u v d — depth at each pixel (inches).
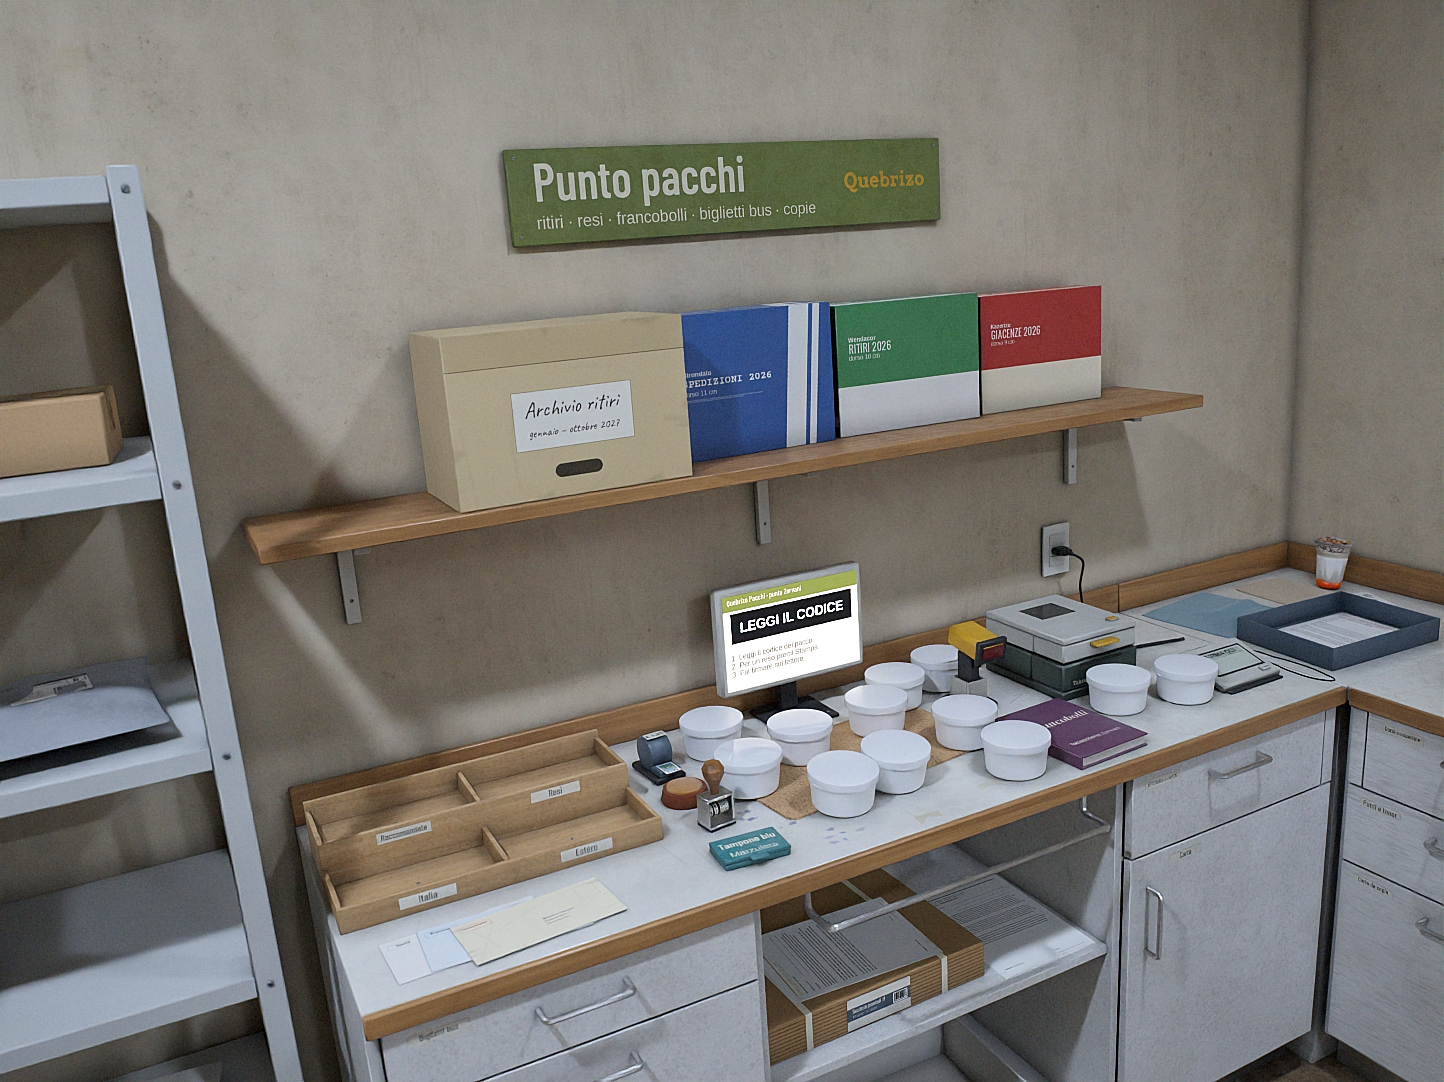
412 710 82.18
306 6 70.72
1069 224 100.51
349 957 63.77
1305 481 118.26
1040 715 86.82
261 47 70.04
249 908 61.60
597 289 82.53
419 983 61.05
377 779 81.26
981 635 89.07
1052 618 95.12
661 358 75.55
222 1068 76.84
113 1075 77.39
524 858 70.24
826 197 88.70
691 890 68.29
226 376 72.67
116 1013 59.93
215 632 58.26
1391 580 110.81
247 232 71.66
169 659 74.24
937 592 101.47
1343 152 108.39
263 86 70.50
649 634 89.54
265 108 70.79
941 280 95.58
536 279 80.43
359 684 80.13
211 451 73.09
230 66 69.48
